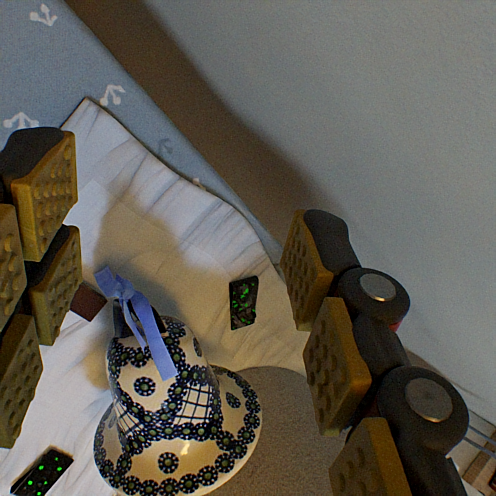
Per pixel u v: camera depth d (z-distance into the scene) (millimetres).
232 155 639
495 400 693
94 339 319
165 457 257
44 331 93
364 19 237
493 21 179
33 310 89
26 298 88
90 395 331
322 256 91
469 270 394
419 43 223
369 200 432
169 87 584
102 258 305
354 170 402
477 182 283
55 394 315
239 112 485
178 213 324
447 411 61
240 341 393
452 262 407
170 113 688
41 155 80
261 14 302
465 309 477
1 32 235
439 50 217
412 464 54
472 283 411
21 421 79
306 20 274
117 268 313
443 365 759
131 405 252
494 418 805
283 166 527
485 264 363
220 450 264
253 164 604
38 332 93
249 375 396
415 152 309
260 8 297
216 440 267
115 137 284
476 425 876
